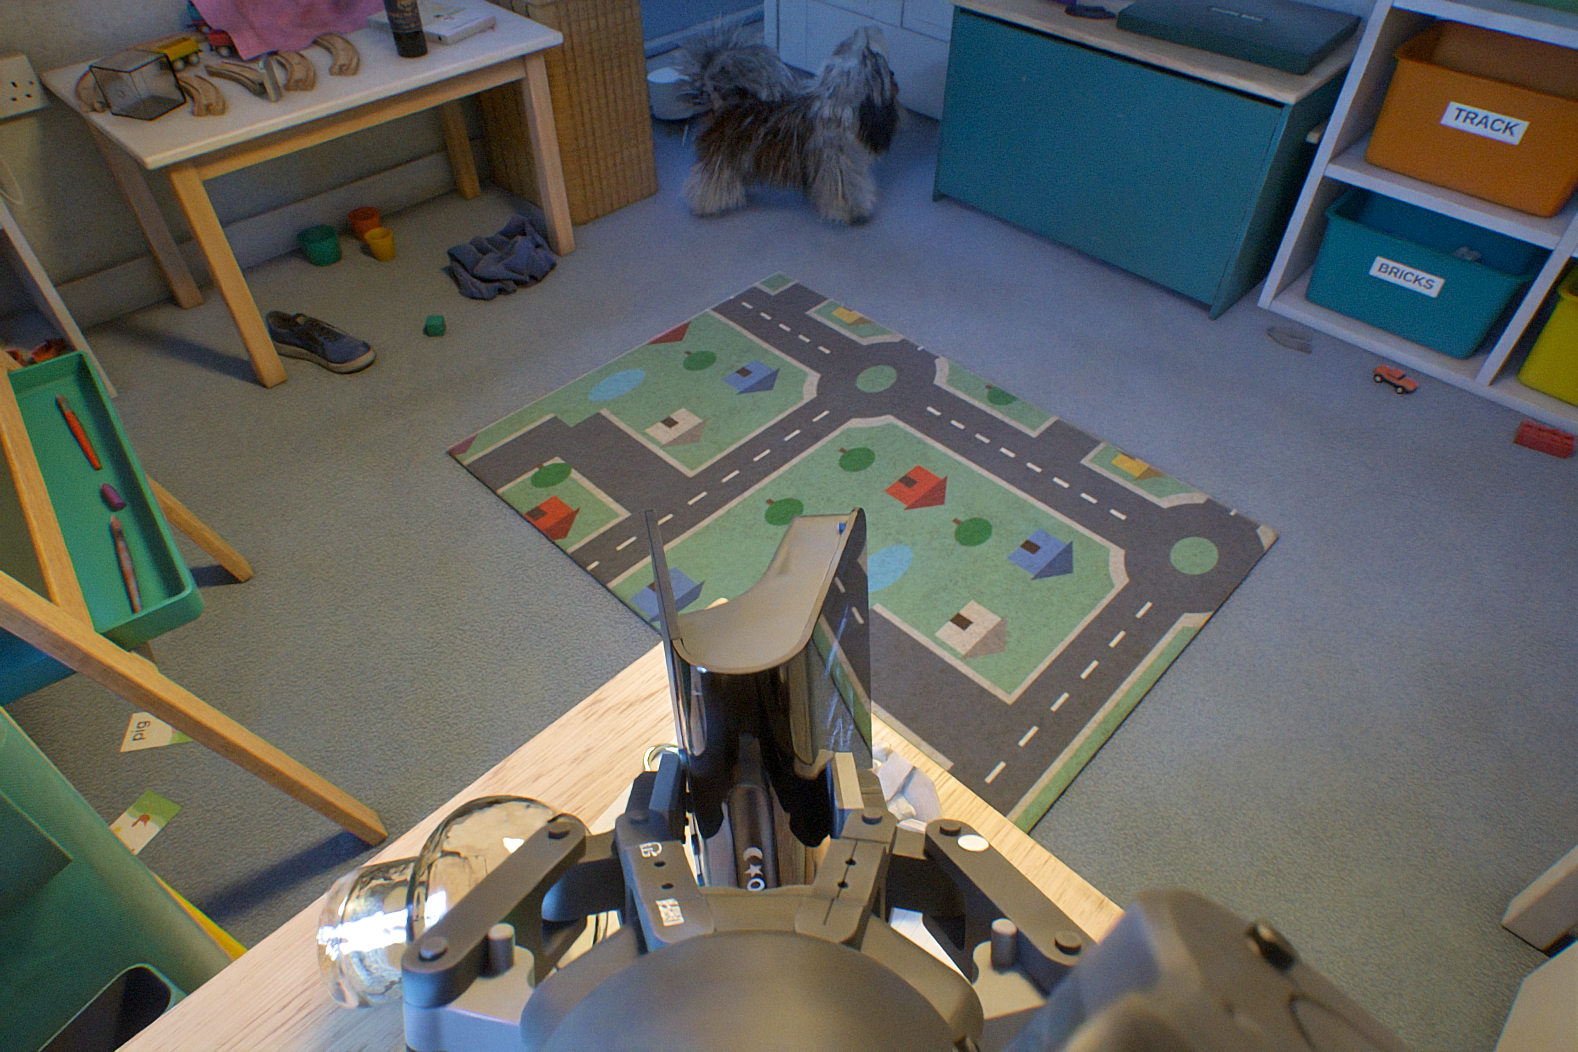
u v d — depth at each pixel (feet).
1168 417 5.740
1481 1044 3.330
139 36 5.788
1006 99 6.717
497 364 6.060
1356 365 6.124
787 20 9.304
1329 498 5.257
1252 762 4.102
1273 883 3.729
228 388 5.867
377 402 5.782
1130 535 5.017
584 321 6.405
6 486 2.908
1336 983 3.469
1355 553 4.968
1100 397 5.871
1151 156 6.193
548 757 1.660
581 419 5.637
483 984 0.620
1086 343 6.272
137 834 3.831
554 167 6.556
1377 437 5.624
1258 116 5.622
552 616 4.633
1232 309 6.569
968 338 6.301
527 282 6.670
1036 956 0.625
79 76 5.438
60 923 1.743
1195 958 0.223
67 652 2.566
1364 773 4.069
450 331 6.312
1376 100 5.954
